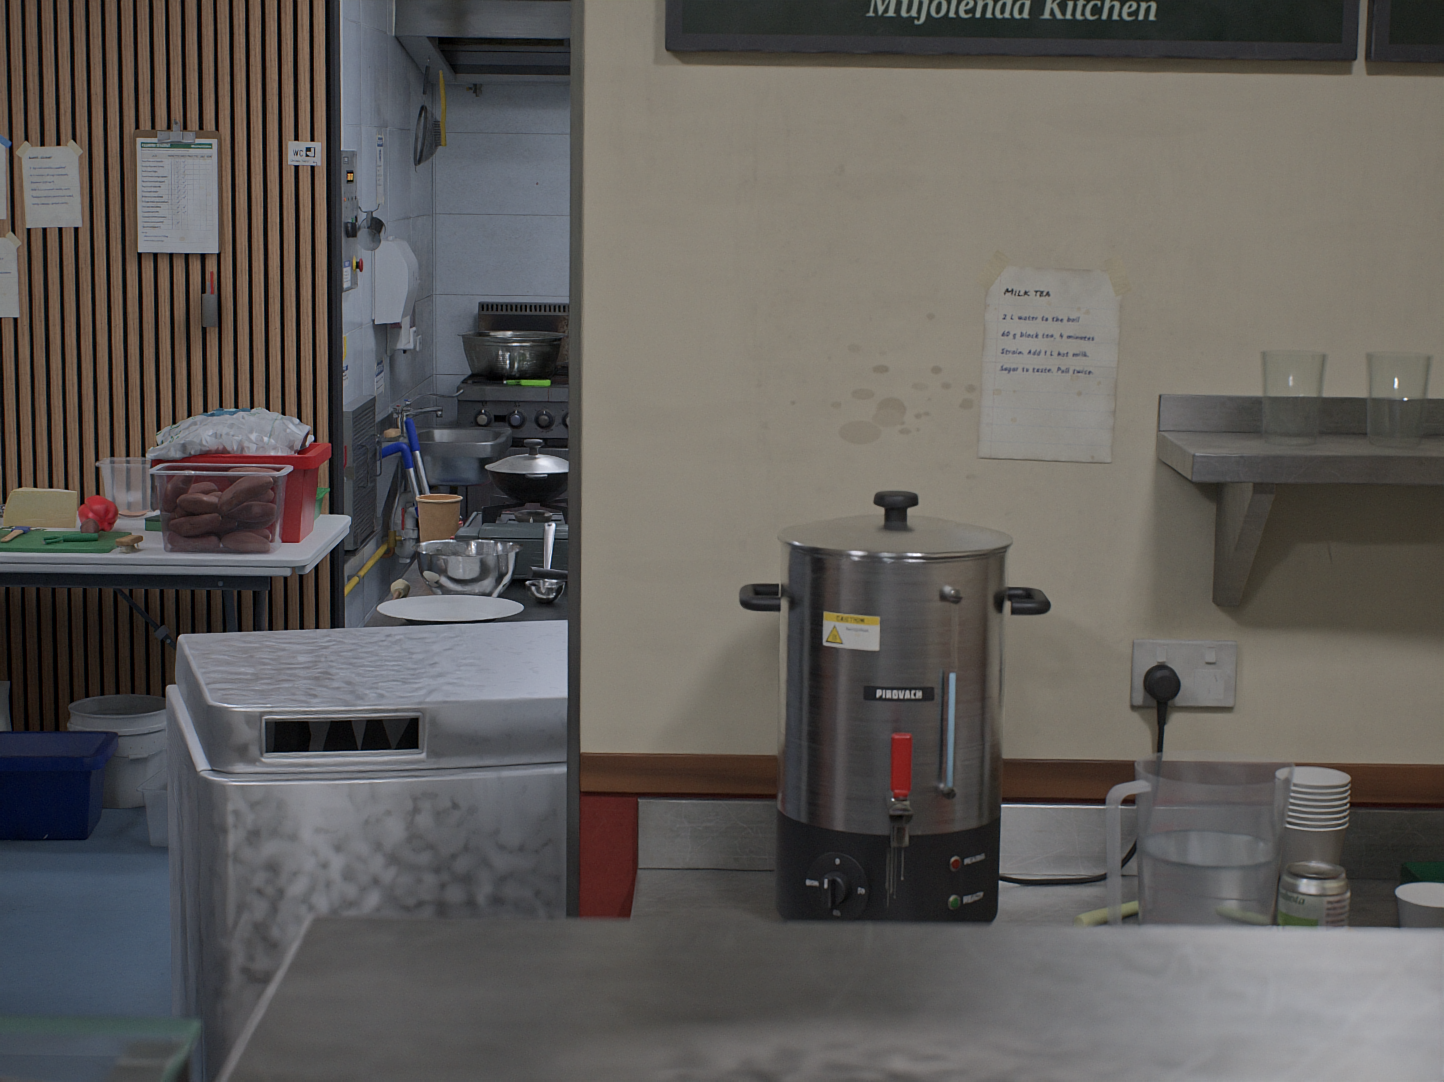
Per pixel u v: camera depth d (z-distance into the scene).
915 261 2.790
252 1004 3.388
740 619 2.850
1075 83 2.761
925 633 2.517
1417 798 2.871
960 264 2.791
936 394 2.812
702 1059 0.914
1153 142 2.771
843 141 2.771
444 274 9.614
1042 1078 0.900
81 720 6.635
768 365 2.808
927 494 2.829
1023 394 2.810
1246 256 2.789
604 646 2.855
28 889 5.920
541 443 4.956
